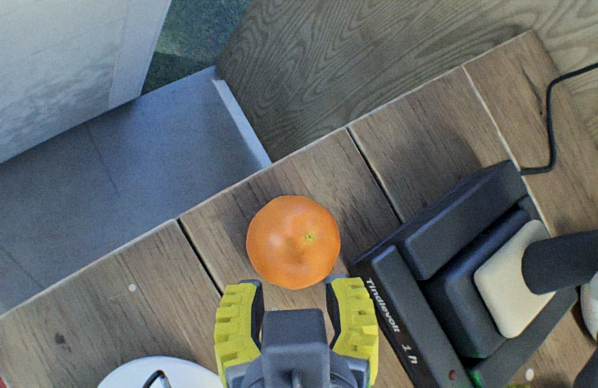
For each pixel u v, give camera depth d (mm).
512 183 414
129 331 311
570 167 534
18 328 281
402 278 359
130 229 1160
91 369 295
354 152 414
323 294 375
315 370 168
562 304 413
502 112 502
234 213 360
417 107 452
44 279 1050
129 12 773
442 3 660
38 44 697
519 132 507
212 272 345
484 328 352
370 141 422
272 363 166
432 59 725
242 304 254
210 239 349
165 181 1220
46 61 772
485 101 494
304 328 175
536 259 346
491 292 342
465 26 649
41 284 1045
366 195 410
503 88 511
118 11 759
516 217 394
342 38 861
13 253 1031
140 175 1196
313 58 954
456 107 473
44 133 1073
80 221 1113
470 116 479
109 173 1165
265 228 320
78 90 970
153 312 321
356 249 395
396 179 425
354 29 826
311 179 392
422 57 739
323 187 395
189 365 275
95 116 1176
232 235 356
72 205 1113
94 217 1129
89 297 305
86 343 298
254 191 370
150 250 329
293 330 174
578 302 495
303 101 1053
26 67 747
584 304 474
